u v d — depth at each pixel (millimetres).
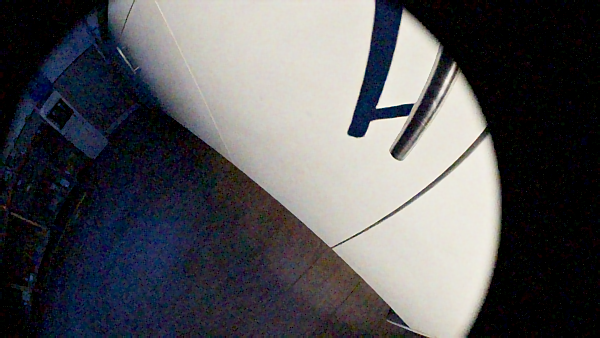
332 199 229
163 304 557
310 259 519
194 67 217
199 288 559
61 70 486
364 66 63
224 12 84
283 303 481
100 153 1337
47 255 1034
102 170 1135
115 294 618
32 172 572
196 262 603
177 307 543
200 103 340
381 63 51
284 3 53
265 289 513
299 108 148
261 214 623
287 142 217
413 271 143
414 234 117
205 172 770
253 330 462
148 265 643
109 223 821
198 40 145
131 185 893
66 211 1152
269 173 362
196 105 371
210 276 570
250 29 93
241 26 94
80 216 984
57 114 691
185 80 287
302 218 404
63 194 989
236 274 555
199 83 258
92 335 530
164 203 757
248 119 247
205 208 689
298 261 526
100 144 1264
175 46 186
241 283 538
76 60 555
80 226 929
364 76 69
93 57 690
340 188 194
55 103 575
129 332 521
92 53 644
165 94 511
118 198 885
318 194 254
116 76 1068
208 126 439
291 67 110
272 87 150
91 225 878
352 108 99
